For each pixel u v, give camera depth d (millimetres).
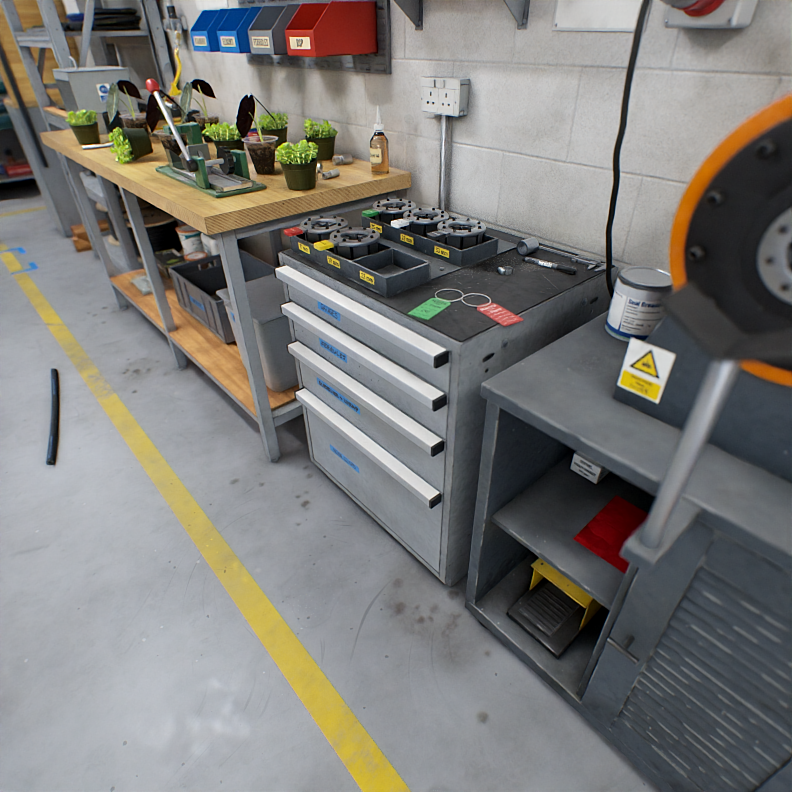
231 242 1383
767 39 896
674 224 677
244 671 1252
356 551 1535
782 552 618
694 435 520
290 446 1924
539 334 1123
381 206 1404
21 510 1682
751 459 732
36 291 3102
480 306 1060
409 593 1419
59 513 1670
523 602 1273
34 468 1844
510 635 1225
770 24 885
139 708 1186
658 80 1045
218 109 2491
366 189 1551
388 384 1190
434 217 1349
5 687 1228
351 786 1059
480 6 1270
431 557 1380
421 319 1020
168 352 2497
